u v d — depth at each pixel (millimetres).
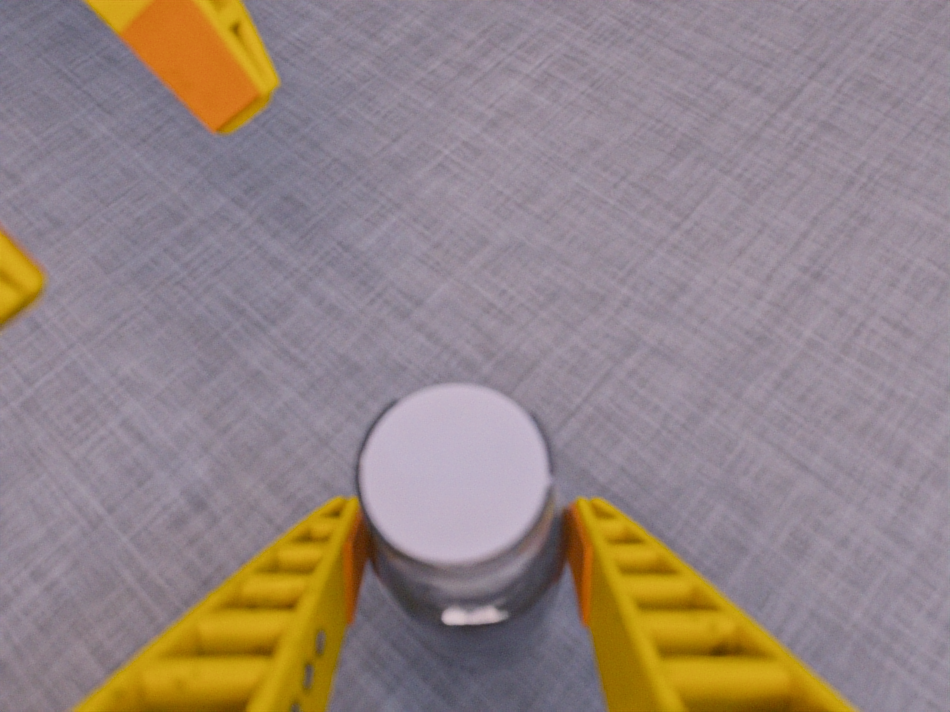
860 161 242
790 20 276
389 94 268
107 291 232
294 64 278
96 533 194
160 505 197
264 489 198
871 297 217
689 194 239
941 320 212
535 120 258
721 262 225
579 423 202
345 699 172
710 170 243
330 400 210
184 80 103
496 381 210
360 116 263
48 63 285
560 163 248
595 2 286
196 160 257
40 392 216
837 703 69
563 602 180
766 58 267
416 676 174
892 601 176
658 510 190
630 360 211
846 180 238
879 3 278
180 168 255
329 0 295
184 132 264
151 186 252
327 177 250
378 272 230
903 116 250
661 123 254
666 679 72
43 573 190
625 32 277
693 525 187
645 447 198
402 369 213
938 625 173
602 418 203
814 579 180
